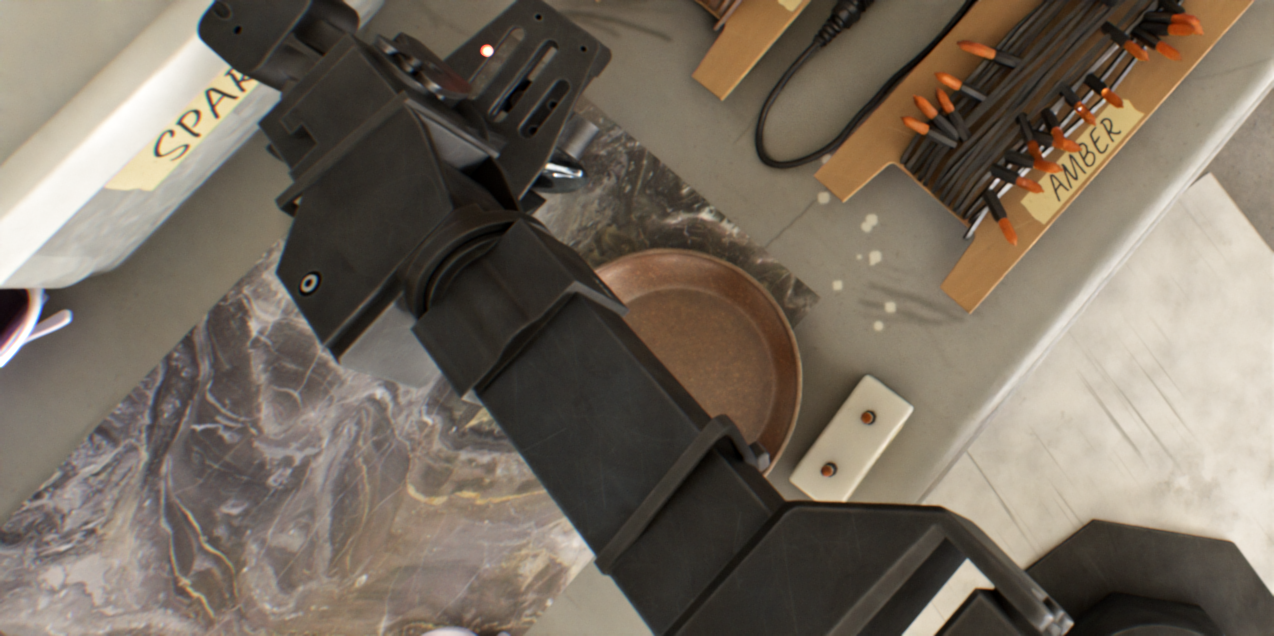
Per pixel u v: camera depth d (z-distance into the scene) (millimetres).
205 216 585
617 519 265
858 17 594
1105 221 584
